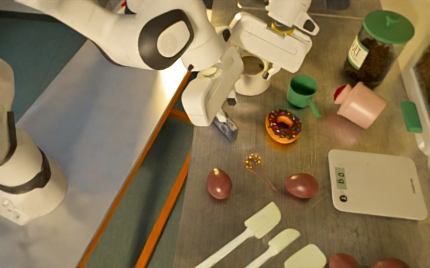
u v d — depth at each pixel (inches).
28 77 89.53
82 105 43.08
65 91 44.26
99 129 41.15
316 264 29.89
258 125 38.67
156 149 78.50
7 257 32.77
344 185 34.01
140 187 73.19
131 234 67.60
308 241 31.57
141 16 23.26
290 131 36.31
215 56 26.87
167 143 79.47
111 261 64.69
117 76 45.92
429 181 35.31
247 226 31.93
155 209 70.57
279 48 33.33
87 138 40.40
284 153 36.72
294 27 44.62
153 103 43.55
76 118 41.95
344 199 33.08
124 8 47.97
